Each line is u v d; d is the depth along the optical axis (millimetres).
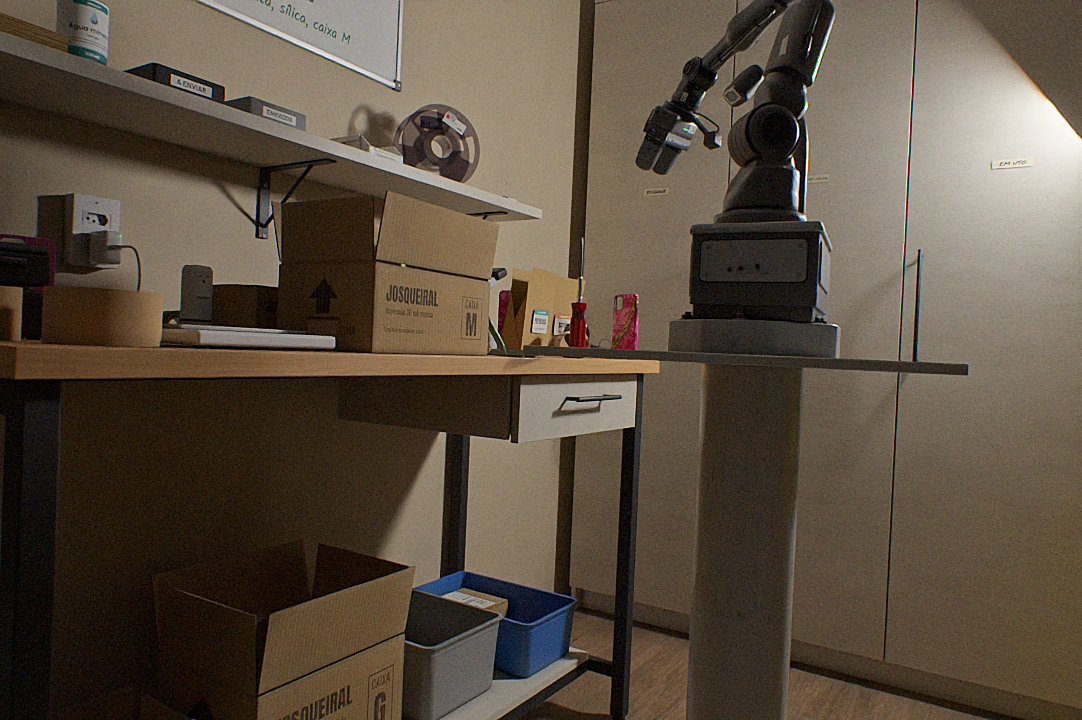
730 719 1035
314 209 1137
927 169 2026
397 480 1954
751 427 1027
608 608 2591
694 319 1036
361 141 1585
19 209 1198
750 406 1028
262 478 1605
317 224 1135
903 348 2052
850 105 2134
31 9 1200
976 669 1949
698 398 2364
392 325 1119
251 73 1540
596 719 1843
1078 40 1851
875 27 2101
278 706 1176
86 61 1046
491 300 2262
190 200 1441
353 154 1463
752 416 1027
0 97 1158
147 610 1405
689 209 2389
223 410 1520
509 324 1643
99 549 1326
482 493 2267
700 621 1070
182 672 1242
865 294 2105
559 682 1762
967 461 1966
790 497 1044
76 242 1240
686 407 2385
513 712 1604
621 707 1826
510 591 1978
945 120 2004
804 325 985
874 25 2102
